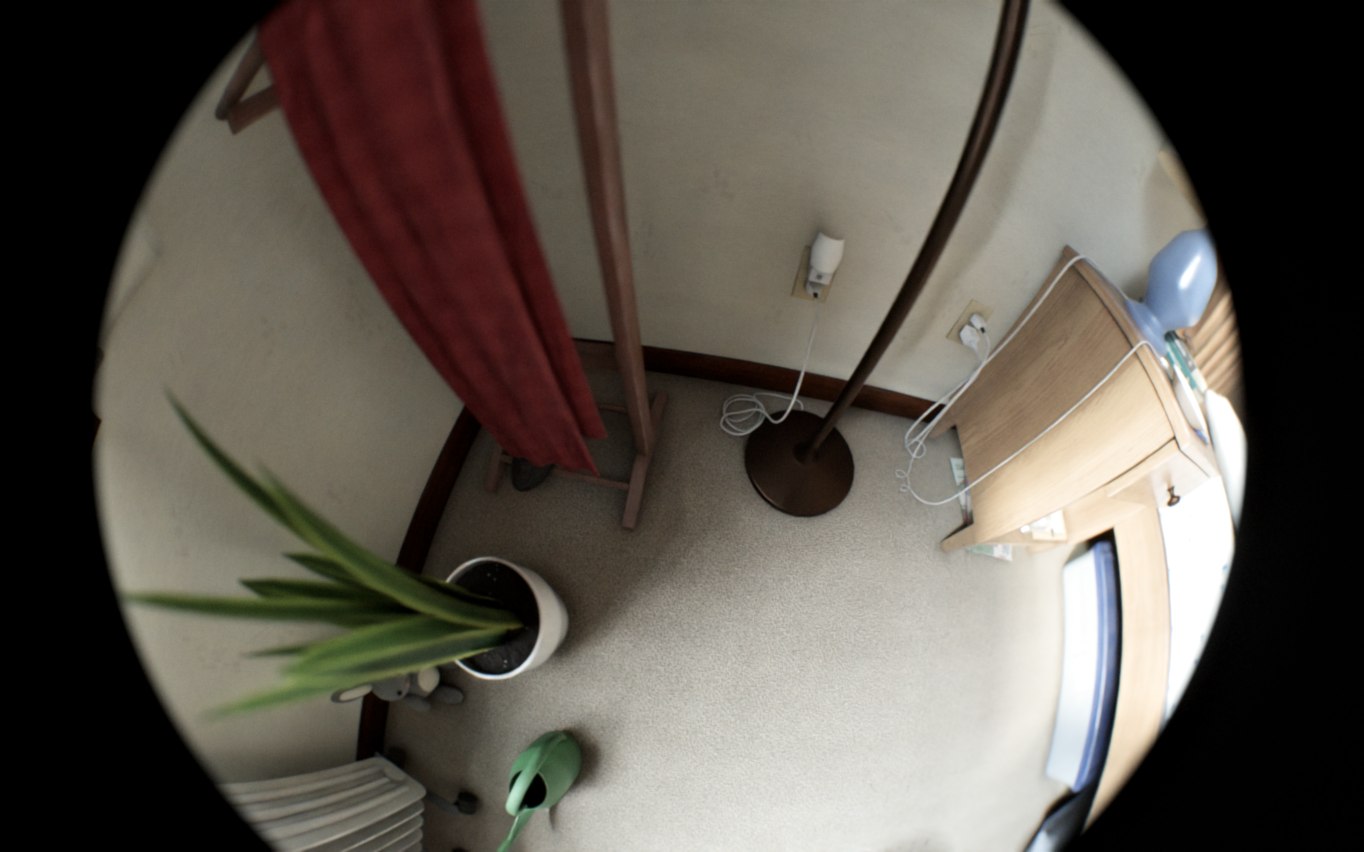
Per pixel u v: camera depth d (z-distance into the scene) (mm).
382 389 481
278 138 121
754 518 676
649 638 558
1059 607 447
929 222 378
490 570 473
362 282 381
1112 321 184
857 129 303
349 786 163
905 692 451
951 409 654
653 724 469
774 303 624
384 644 174
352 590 225
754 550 641
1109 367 201
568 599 596
